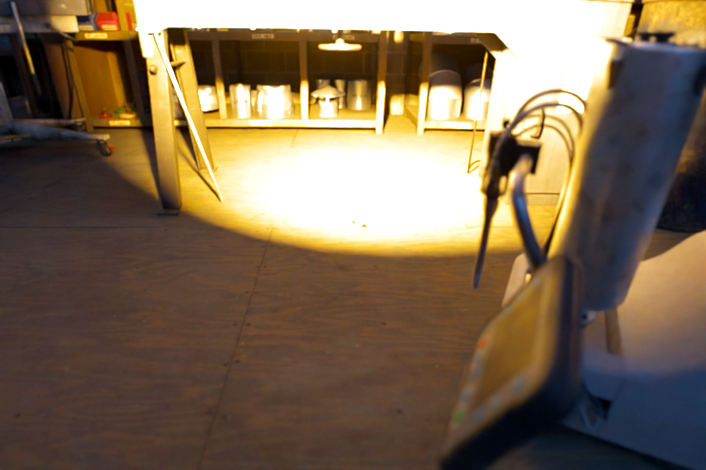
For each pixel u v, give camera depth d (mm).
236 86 3125
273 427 829
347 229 1650
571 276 510
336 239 1571
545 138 1751
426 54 2891
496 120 2016
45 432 801
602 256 693
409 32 3453
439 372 972
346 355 1018
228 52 3561
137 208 1801
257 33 2794
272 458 768
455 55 3639
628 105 594
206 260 1414
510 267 1408
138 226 1641
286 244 1528
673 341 734
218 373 956
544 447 796
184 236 1571
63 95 3013
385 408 876
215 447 785
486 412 423
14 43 2749
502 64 1935
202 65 3600
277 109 3080
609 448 794
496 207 812
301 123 3088
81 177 2155
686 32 1448
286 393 908
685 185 1606
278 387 922
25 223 1648
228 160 2460
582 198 689
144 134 3018
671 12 1479
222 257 1434
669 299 835
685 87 558
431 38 2844
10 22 2238
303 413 861
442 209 1850
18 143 2764
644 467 757
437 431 827
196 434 810
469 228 1679
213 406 871
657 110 577
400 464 762
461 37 2852
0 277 1292
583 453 784
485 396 455
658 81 562
